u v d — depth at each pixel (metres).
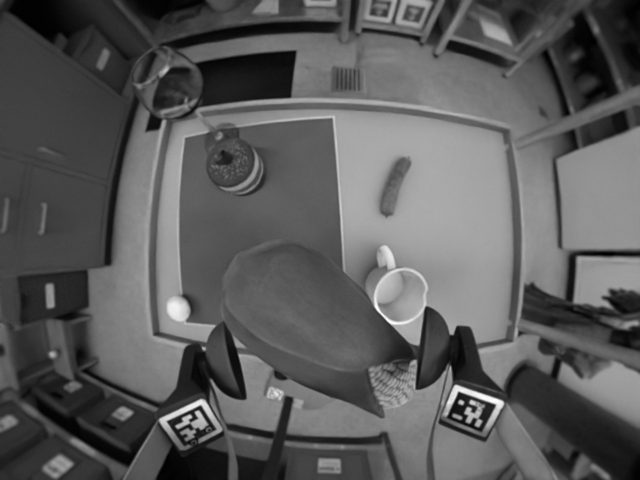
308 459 0.754
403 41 1.068
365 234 0.389
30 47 0.371
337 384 0.082
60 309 0.807
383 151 0.397
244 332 0.078
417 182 0.392
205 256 0.393
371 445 0.843
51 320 0.778
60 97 0.559
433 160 0.393
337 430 0.945
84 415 0.629
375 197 0.392
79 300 0.953
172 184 0.406
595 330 0.316
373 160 0.396
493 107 1.026
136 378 0.991
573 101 0.874
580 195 0.789
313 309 0.079
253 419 0.962
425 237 0.385
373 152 0.397
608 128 0.692
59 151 0.619
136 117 1.093
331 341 0.077
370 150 0.398
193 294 0.389
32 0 0.403
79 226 0.778
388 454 0.768
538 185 0.990
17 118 0.409
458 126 0.396
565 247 0.891
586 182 0.745
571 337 0.226
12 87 0.361
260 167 0.361
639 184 0.468
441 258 0.382
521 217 0.357
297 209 0.393
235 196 0.397
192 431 0.054
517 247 0.366
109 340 1.011
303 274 0.085
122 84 0.966
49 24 0.551
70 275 0.901
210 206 0.398
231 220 0.395
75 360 0.892
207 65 1.089
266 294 0.077
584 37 0.800
